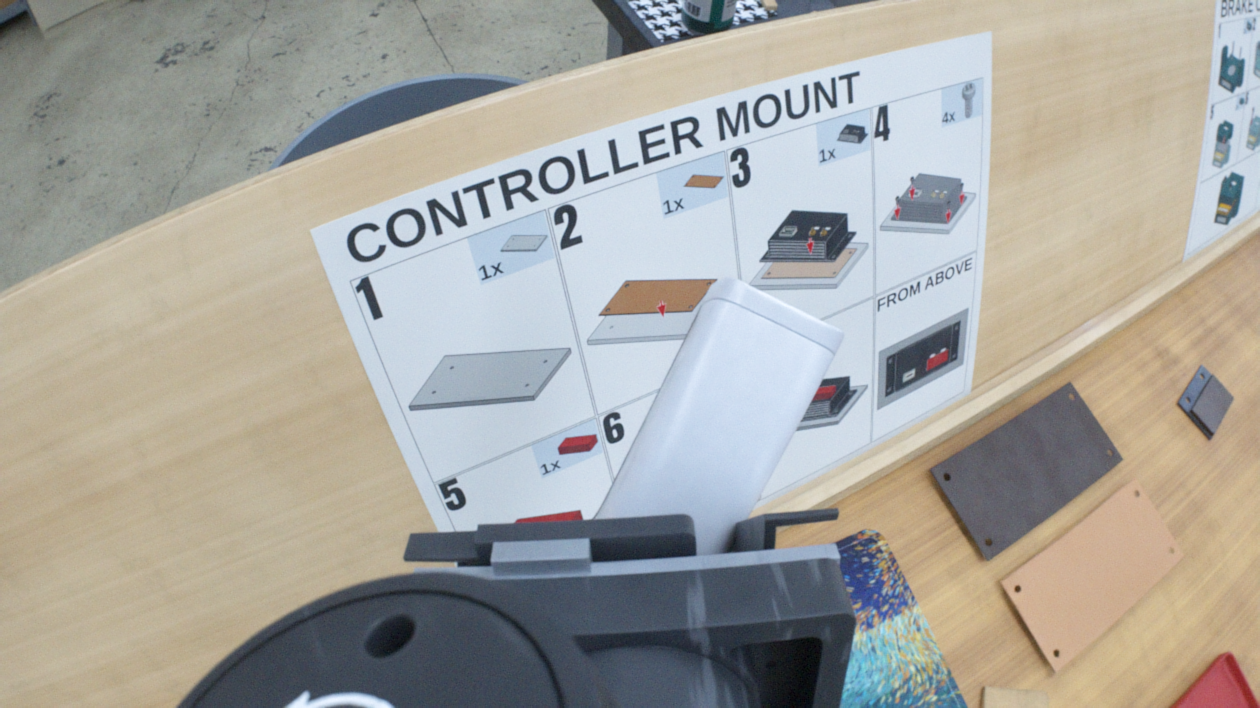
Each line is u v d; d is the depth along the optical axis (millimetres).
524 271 386
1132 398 659
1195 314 720
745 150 410
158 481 343
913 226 493
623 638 158
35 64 2126
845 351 518
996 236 539
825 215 455
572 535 179
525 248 380
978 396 614
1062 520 591
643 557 181
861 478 560
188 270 308
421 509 425
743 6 973
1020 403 647
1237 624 542
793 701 192
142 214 1795
